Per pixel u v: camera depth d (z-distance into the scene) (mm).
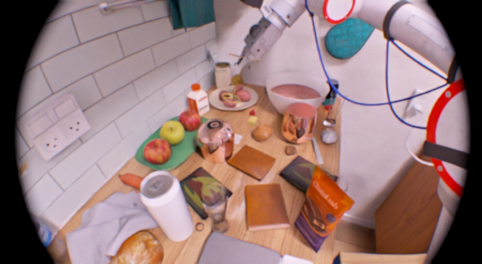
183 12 571
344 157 1025
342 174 1100
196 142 634
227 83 911
